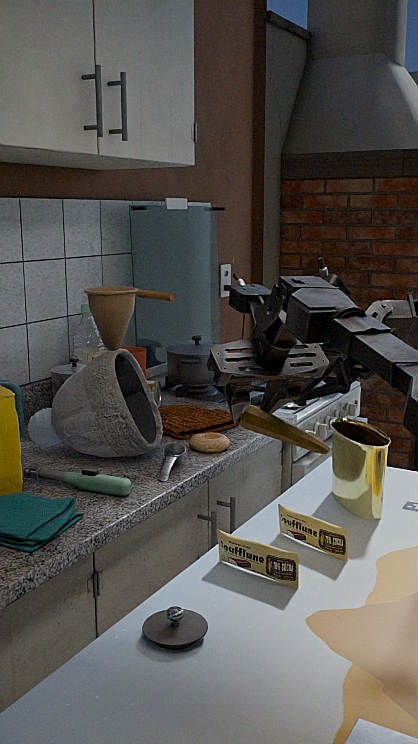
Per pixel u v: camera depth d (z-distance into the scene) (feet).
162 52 5.469
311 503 4.942
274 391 3.111
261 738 2.730
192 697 2.961
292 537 4.378
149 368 7.104
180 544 4.826
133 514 4.084
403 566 4.059
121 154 5.171
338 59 9.888
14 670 3.542
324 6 9.867
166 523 4.641
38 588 3.631
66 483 4.510
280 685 3.036
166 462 4.677
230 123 8.492
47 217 5.981
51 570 3.517
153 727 2.789
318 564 4.083
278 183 9.793
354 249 9.495
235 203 8.805
